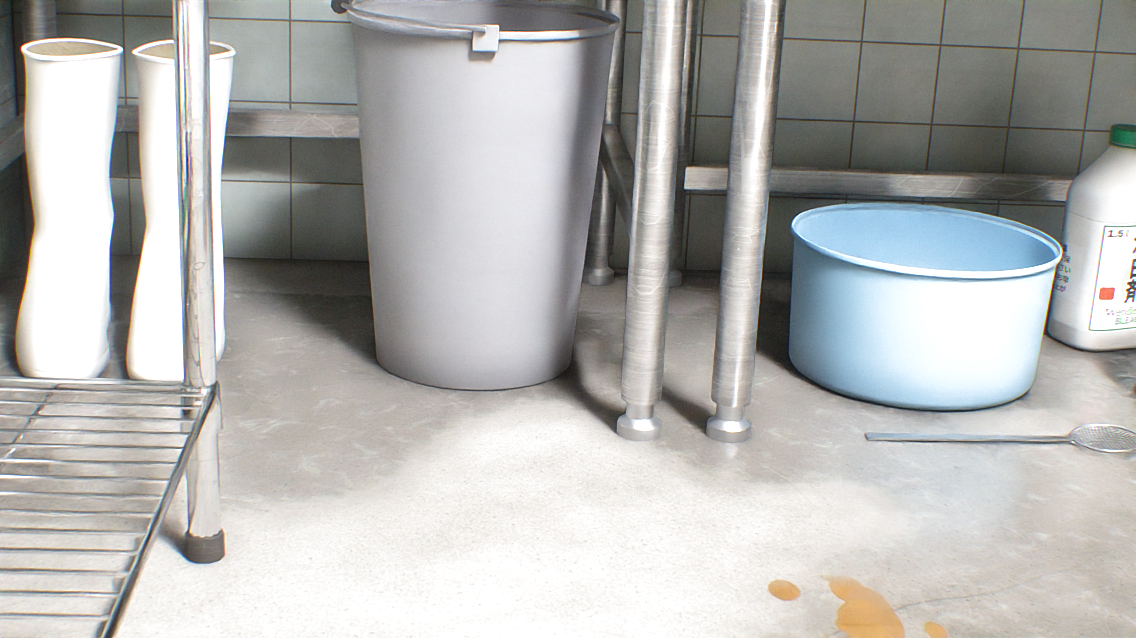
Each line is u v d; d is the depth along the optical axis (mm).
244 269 1958
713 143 1992
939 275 1532
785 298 1943
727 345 1464
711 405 1581
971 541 1306
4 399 1510
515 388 1602
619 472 1412
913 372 1573
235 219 1987
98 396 1529
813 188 1948
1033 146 2017
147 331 1564
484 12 1701
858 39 1961
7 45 1878
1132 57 1988
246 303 1829
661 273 1438
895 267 1541
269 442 1441
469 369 1580
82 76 1594
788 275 2041
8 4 1876
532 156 1509
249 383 1582
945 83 1985
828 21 1952
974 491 1405
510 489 1366
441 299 1555
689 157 1996
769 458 1457
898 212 1792
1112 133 1761
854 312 1582
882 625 1161
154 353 1551
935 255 1798
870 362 1587
